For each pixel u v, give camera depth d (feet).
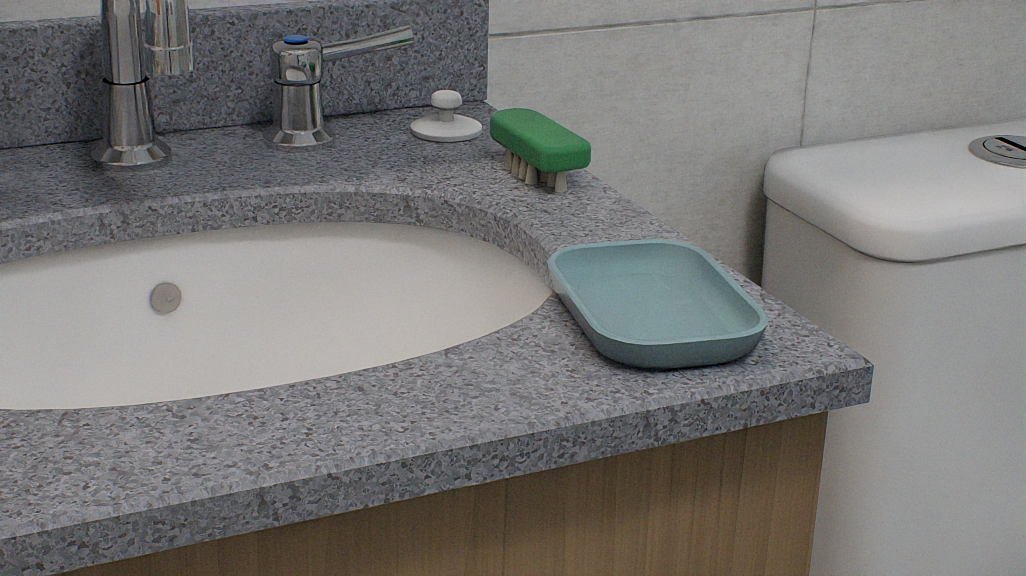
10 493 1.904
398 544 2.157
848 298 3.647
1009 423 3.872
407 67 3.411
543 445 2.117
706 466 2.347
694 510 2.370
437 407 2.140
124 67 2.965
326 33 3.303
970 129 4.112
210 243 2.965
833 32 3.938
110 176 2.980
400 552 2.163
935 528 3.908
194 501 1.918
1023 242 3.625
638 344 2.218
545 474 2.221
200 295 2.989
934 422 3.756
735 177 3.977
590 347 2.332
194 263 2.965
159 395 3.005
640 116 3.786
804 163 3.816
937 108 4.177
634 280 2.535
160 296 2.952
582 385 2.215
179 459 1.990
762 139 3.969
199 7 3.227
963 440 3.825
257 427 2.074
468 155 3.159
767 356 2.321
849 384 2.318
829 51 3.955
